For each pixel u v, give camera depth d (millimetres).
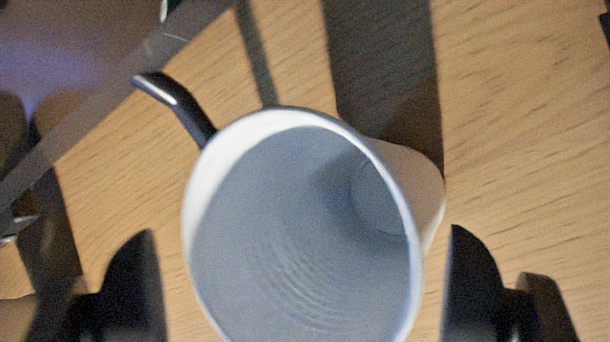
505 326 81
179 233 256
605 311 141
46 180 341
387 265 151
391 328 85
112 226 294
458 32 162
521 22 150
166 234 263
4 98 138
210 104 236
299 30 201
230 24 224
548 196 148
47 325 73
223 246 120
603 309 141
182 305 259
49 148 190
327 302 127
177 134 252
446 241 169
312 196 162
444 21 164
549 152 147
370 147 80
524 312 81
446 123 166
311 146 136
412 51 172
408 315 78
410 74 173
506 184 156
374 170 181
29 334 71
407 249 164
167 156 258
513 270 156
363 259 159
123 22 126
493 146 157
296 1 201
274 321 113
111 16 121
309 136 123
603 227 140
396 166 101
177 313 262
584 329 145
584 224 143
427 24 168
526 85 150
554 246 148
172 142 255
